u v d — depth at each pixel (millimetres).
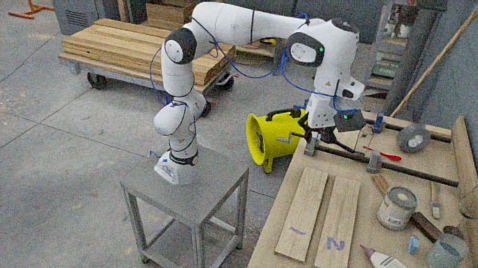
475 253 1144
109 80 3481
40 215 2122
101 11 3916
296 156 1537
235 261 1932
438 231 1214
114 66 3010
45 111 3002
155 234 1887
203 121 2987
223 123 2977
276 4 4690
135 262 1900
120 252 1944
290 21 963
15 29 4417
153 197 1418
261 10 4818
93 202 2222
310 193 1335
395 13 3570
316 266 1089
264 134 2294
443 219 1289
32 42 4125
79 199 2236
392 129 1678
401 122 1790
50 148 2619
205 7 969
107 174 2427
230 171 1561
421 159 1560
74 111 3022
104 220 2114
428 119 2379
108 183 2359
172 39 1002
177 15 3875
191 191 1454
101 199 2244
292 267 1104
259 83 3568
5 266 1847
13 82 3368
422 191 1400
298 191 1340
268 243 1171
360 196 1362
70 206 2188
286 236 1172
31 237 1996
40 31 4400
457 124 1671
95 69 3053
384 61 3579
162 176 1510
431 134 1627
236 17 928
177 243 2007
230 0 4901
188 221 1354
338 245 1153
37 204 2189
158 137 2783
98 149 2635
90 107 3082
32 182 2336
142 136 2785
